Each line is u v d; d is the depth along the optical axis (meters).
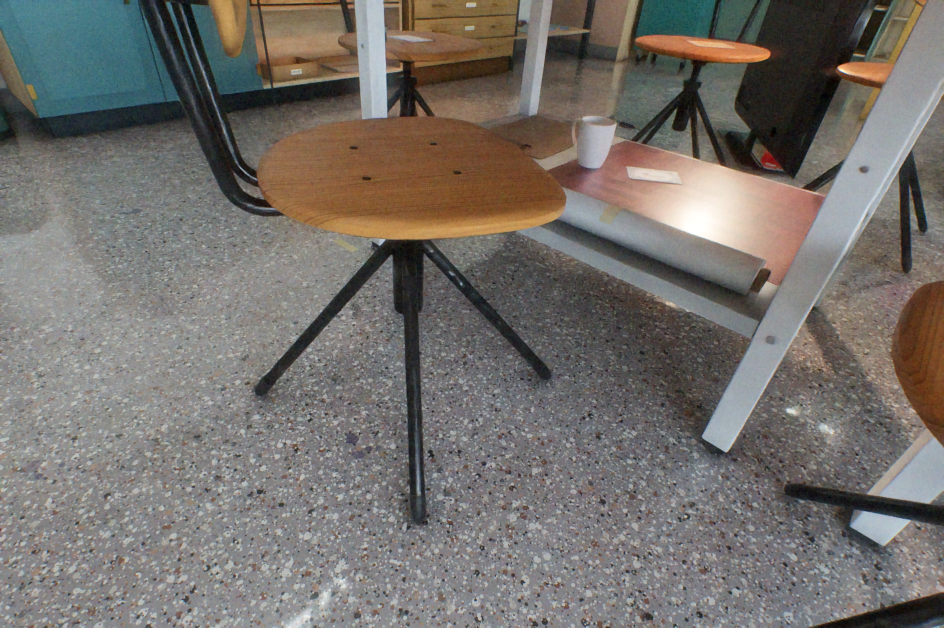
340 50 3.126
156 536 0.675
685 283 0.782
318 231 1.419
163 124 2.146
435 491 0.753
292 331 1.047
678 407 0.924
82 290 1.127
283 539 0.680
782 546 0.709
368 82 1.104
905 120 0.514
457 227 0.520
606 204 0.871
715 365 1.028
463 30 3.054
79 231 1.346
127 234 1.347
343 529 0.696
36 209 1.438
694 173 1.206
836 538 0.723
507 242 1.425
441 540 0.691
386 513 0.719
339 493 0.742
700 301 0.756
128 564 0.643
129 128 2.078
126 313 1.067
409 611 0.614
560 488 0.769
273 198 0.558
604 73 3.715
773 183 1.178
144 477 0.747
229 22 0.399
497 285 1.235
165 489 0.733
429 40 1.468
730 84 3.623
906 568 0.692
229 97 2.339
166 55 0.462
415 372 0.710
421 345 1.031
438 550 0.679
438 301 1.165
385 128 0.785
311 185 0.585
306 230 1.420
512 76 3.431
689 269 0.785
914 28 0.485
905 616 0.437
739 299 0.752
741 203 1.065
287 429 0.835
